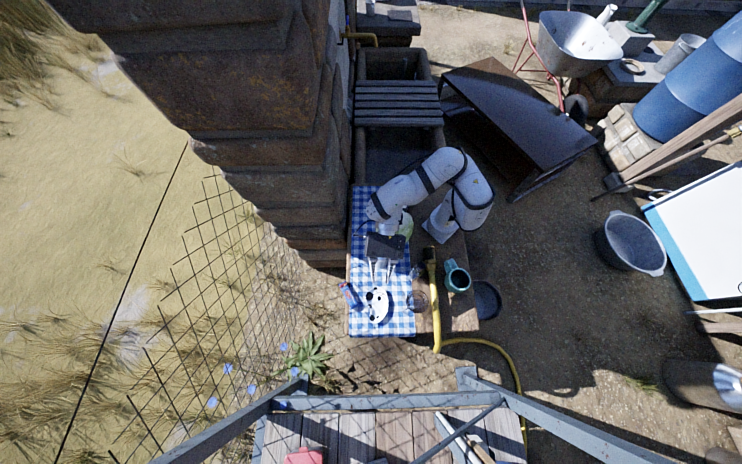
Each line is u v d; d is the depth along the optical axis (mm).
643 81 1957
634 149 1852
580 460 1223
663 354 1447
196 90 430
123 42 363
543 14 2137
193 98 444
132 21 323
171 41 365
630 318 1542
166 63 389
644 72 2015
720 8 3525
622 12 3438
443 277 965
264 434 905
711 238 1468
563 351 1456
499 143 1993
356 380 1384
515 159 1919
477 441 688
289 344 1462
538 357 1441
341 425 899
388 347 1461
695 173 2088
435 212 1009
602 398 1346
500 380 1387
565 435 627
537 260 1716
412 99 1590
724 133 2333
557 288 1628
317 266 1608
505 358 1439
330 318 1533
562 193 1975
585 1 3476
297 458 801
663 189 1982
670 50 1918
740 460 1122
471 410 923
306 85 452
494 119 1721
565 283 1643
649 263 1611
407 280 958
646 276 1668
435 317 860
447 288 910
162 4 307
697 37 1866
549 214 1885
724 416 1304
